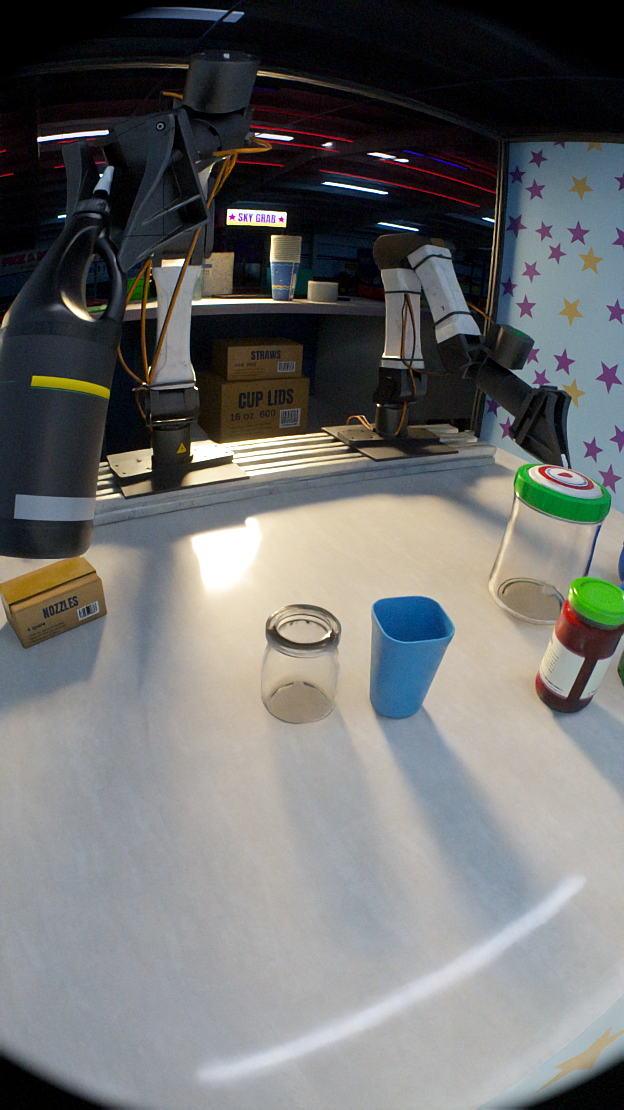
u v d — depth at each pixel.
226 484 0.838
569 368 0.981
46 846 0.325
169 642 0.552
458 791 0.408
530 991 0.243
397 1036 0.223
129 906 0.296
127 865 0.326
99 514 0.760
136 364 1.793
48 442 0.277
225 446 0.967
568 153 0.754
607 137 0.638
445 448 1.025
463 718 0.483
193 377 0.747
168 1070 0.187
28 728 0.425
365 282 6.413
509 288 1.053
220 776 0.411
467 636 0.593
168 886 0.317
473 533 0.816
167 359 0.708
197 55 0.250
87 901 0.292
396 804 0.397
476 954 0.276
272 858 0.348
